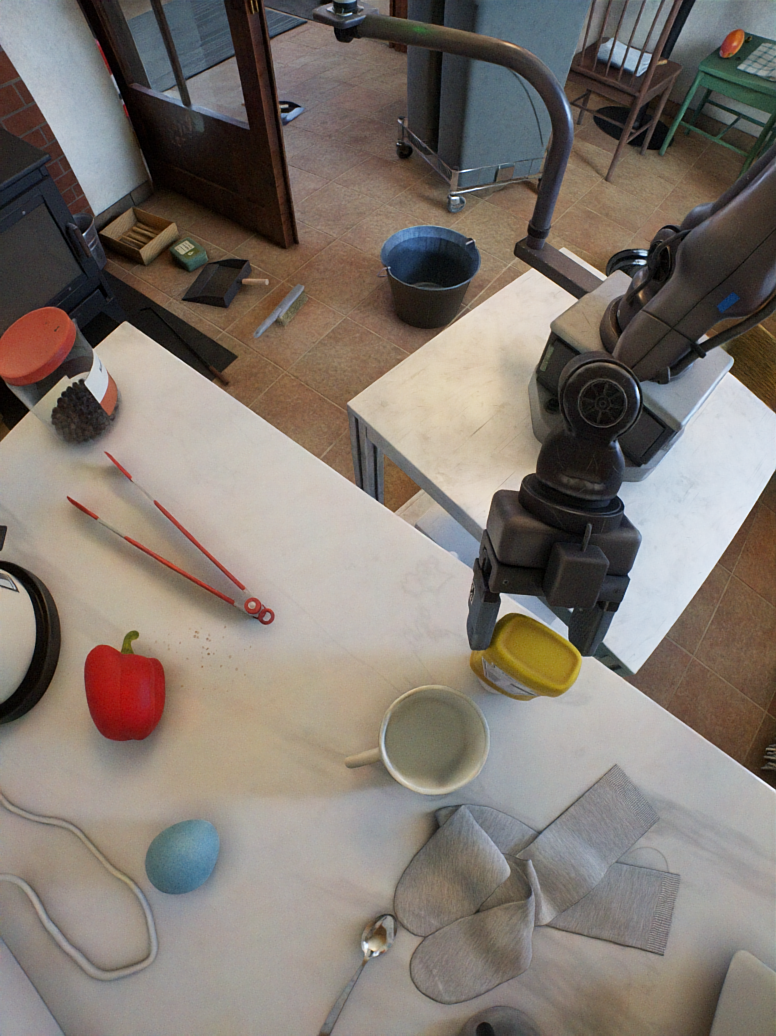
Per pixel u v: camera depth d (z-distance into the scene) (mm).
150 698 440
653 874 422
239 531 555
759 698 1324
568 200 2115
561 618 716
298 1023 376
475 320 854
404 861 436
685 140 2424
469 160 1822
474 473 747
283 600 528
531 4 1301
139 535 552
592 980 389
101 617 517
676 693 1339
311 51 2765
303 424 1645
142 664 448
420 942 405
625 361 287
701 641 1394
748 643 1387
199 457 588
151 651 506
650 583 688
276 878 427
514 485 741
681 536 714
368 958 389
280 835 443
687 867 425
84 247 1364
